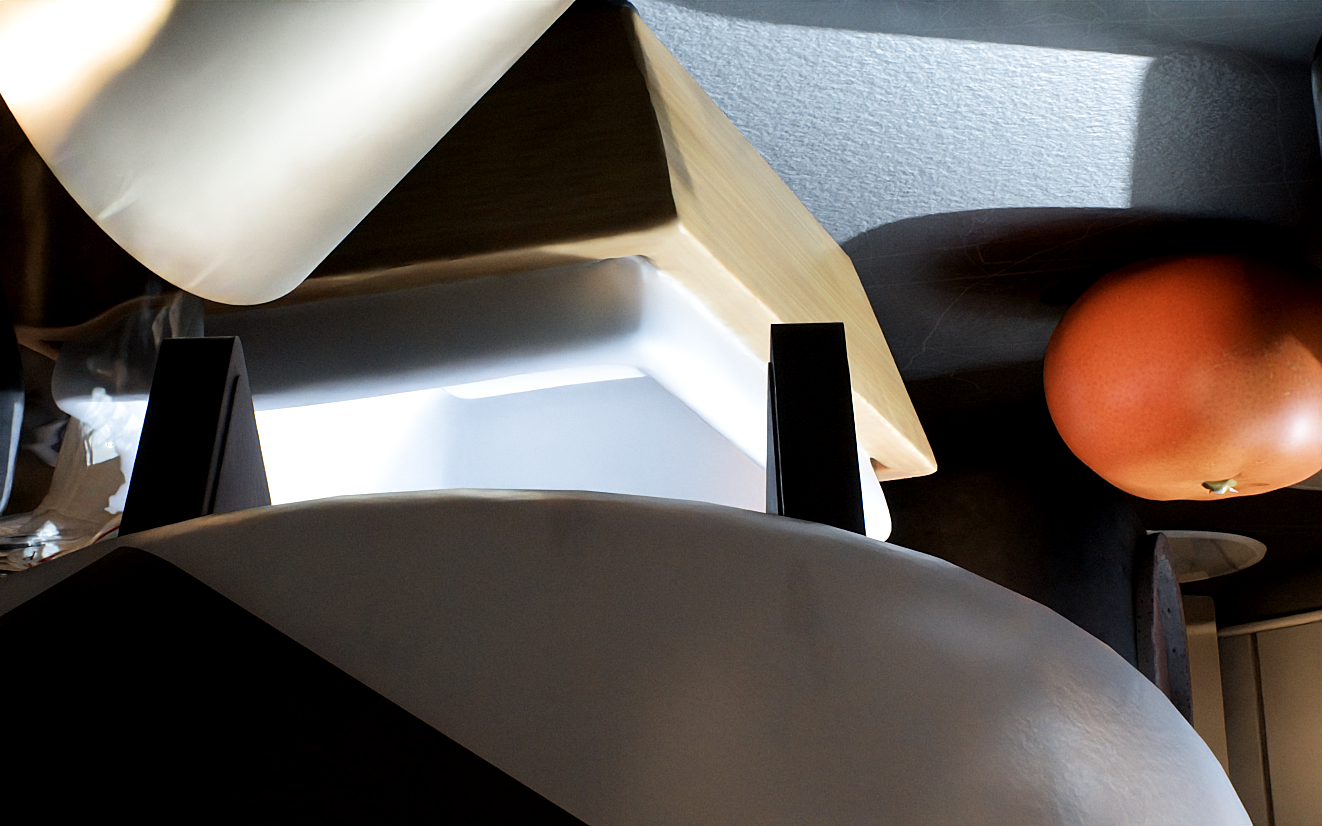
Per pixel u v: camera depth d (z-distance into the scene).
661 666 0.090
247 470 0.130
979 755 0.091
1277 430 0.363
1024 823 0.089
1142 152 0.337
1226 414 0.360
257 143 0.187
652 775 0.085
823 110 0.319
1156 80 0.312
